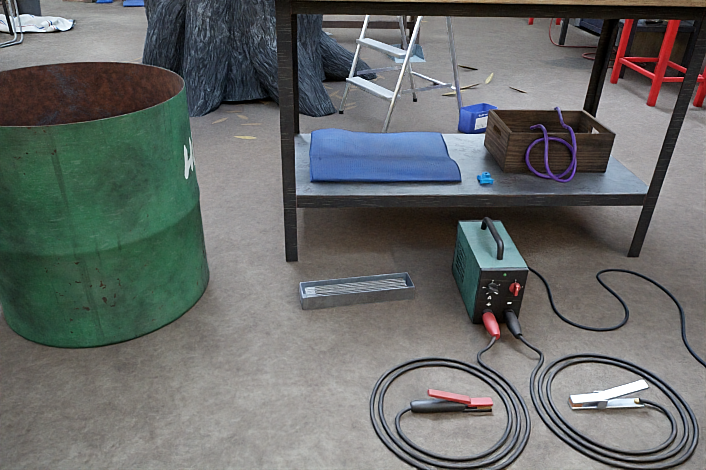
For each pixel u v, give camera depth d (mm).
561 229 2091
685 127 3138
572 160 1842
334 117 3142
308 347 1498
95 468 1163
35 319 1439
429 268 1842
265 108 3251
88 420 1270
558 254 1937
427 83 3803
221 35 3127
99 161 1259
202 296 1681
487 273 1500
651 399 1367
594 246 1990
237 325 1570
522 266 1515
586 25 5702
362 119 3124
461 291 1701
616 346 1531
